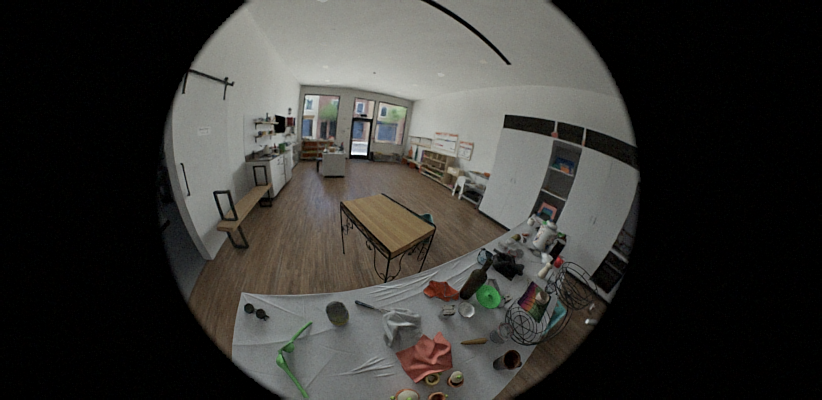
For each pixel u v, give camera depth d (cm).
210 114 68.0
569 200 137.7
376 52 251.6
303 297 46.2
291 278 110.8
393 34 178.2
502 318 42.9
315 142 607.1
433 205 341.4
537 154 192.3
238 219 107.1
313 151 595.5
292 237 166.8
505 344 29.1
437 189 458.9
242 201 139.6
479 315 47.3
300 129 553.3
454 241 219.5
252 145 202.0
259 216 182.2
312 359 22.2
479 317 46.3
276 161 241.8
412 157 732.8
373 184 418.1
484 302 49.2
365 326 41.7
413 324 43.3
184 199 42.3
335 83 483.7
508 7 51.4
